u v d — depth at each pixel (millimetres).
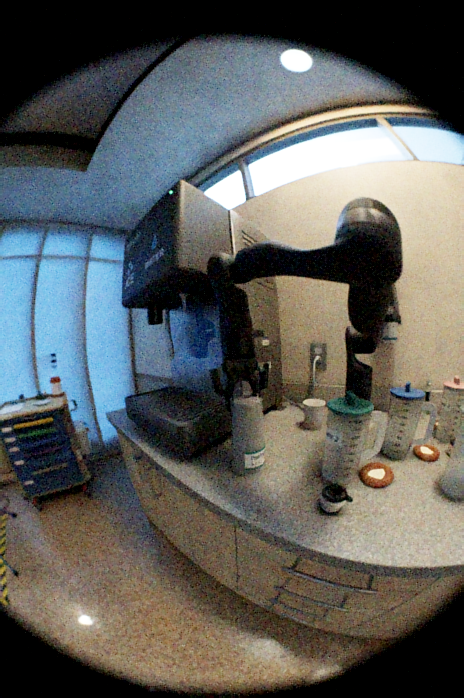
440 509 100
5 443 627
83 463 1102
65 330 1454
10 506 552
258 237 659
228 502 293
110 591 344
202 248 435
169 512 576
